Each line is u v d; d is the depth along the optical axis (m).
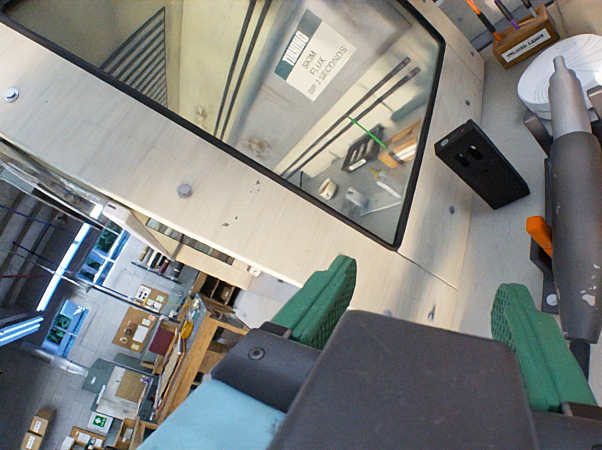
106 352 4.391
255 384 0.058
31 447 3.204
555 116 0.180
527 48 0.338
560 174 0.157
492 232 0.288
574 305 0.125
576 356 0.118
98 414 4.021
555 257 0.145
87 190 0.529
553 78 0.193
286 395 0.055
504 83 0.374
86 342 4.257
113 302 4.594
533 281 0.225
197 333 2.072
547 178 0.250
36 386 3.690
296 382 0.058
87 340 4.271
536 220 0.163
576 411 0.051
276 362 0.064
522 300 0.097
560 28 0.311
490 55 0.434
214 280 5.559
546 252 0.180
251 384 0.058
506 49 0.354
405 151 0.487
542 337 0.077
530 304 0.095
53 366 3.907
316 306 0.102
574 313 0.124
